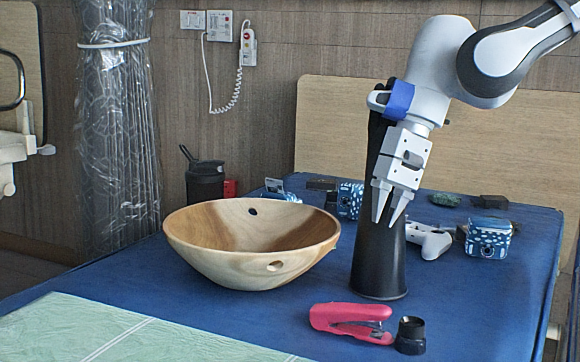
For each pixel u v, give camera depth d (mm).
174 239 1065
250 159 2454
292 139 2348
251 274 1040
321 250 1069
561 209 1843
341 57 2188
